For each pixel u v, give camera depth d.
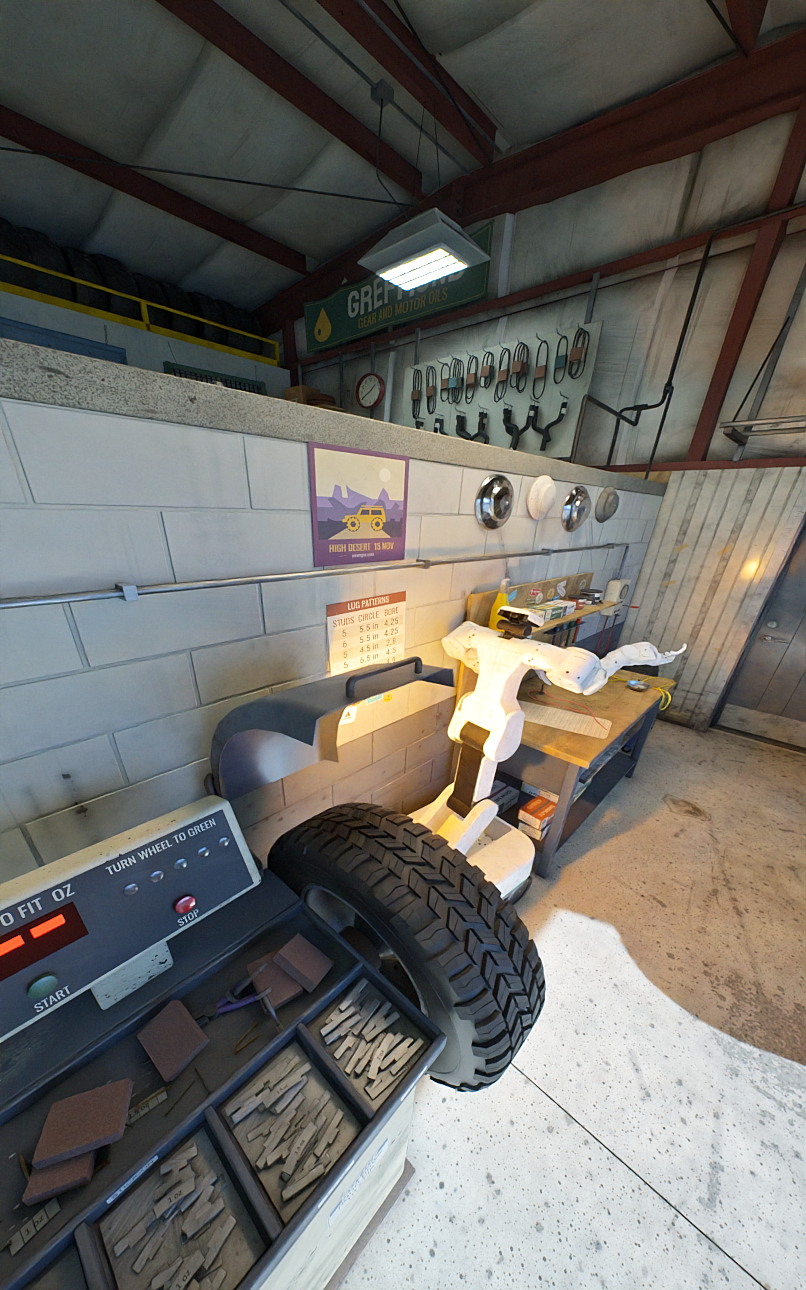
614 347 3.141
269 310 5.178
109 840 0.762
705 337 2.782
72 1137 0.603
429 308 3.807
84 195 3.536
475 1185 1.101
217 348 4.586
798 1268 0.992
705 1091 1.294
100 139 3.032
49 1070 0.686
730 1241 1.026
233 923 0.936
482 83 2.694
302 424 1.031
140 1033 0.742
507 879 1.667
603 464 3.460
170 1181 0.589
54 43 2.410
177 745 1.110
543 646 1.354
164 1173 0.597
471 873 0.899
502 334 3.641
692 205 2.637
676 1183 1.114
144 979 0.806
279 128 2.978
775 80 2.285
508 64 2.545
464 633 1.571
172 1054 0.712
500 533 1.806
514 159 3.079
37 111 2.852
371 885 0.843
